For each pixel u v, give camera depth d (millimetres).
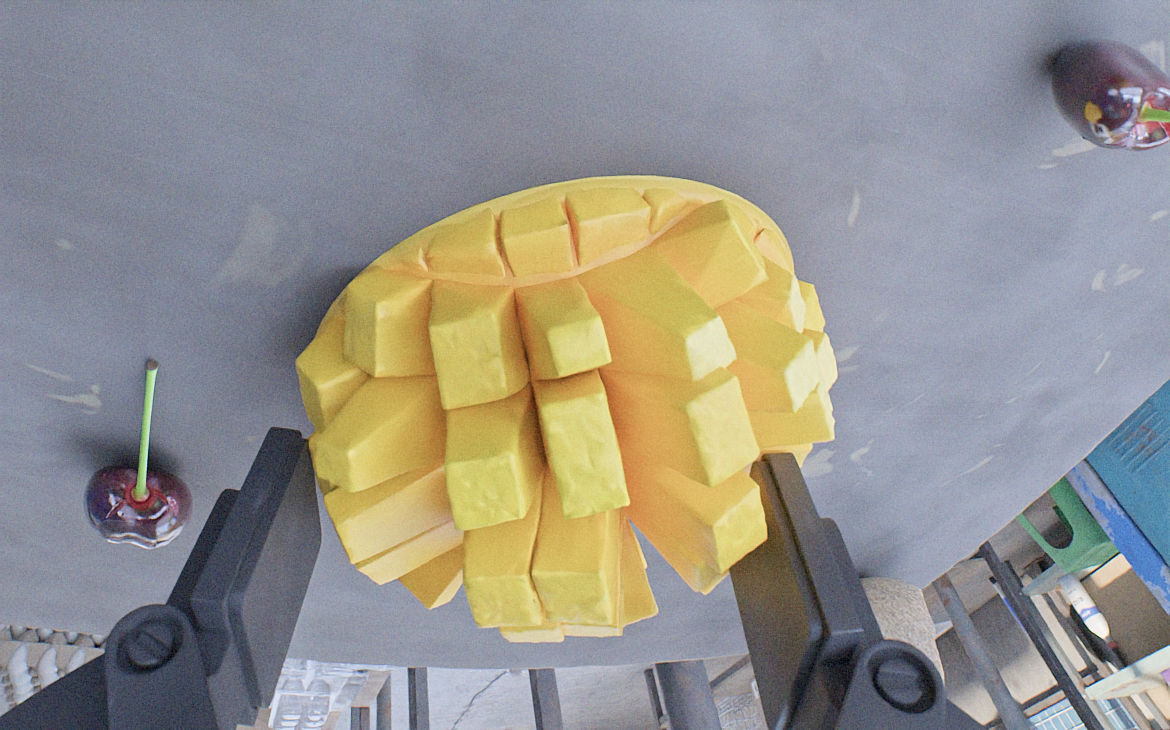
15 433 146
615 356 111
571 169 126
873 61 125
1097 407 220
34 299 126
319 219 124
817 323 133
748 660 1962
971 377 186
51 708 72
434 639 226
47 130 109
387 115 116
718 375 99
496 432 97
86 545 173
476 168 124
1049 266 166
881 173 138
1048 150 144
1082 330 187
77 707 72
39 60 103
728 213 118
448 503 116
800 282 137
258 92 111
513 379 106
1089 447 238
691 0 114
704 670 582
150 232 121
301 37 108
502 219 123
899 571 264
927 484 219
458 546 128
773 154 131
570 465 91
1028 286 169
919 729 71
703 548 99
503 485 90
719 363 101
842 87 126
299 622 209
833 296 155
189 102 110
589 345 93
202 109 111
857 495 212
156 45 105
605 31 114
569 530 99
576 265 121
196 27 104
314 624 210
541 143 123
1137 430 1652
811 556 96
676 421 96
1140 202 161
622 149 126
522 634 104
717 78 121
